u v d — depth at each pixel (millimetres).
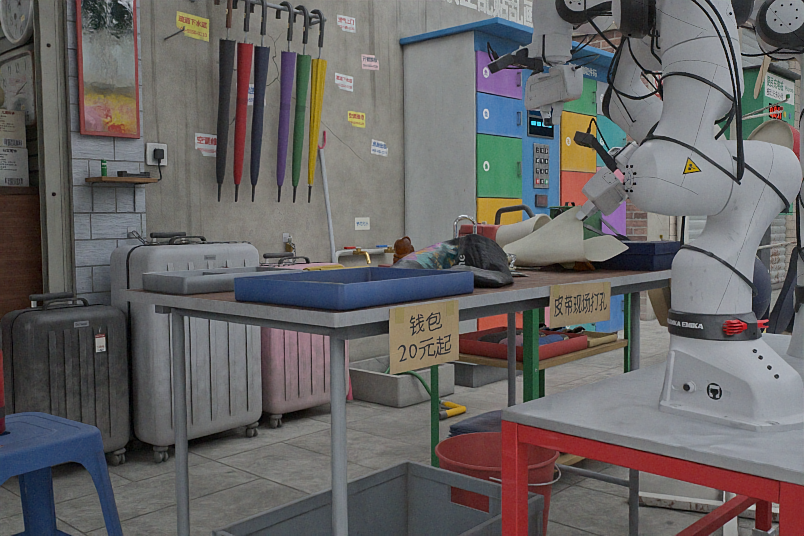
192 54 3117
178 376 1356
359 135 3818
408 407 3465
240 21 3282
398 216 4045
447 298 1157
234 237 3294
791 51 1504
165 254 2667
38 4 2732
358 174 3822
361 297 1034
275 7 3265
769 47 1516
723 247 1091
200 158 3160
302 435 3035
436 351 1123
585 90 4475
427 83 3926
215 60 3198
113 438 2633
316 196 3625
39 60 2740
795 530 851
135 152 2949
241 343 2924
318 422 3224
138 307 2687
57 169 2755
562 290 1376
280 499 2338
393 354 1056
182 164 3099
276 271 1369
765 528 1835
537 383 2217
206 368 2808
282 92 3312
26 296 2786
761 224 1092
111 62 2842
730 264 1084
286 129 3337
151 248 2667
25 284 2782
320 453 2800
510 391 2068
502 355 2308
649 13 1218
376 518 1723
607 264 1760
